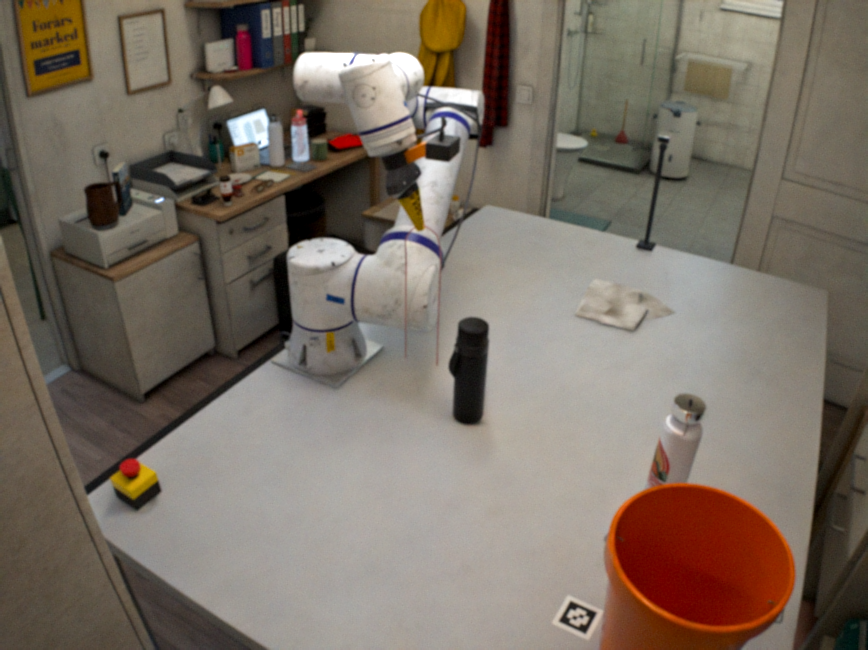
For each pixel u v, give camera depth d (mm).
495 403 1552
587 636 1025
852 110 2334
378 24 3353
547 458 1395
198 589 1081
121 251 2578
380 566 1146
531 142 3241
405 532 1215
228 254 2842
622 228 4565
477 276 2096
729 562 946
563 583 1119
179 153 3059
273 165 3195
